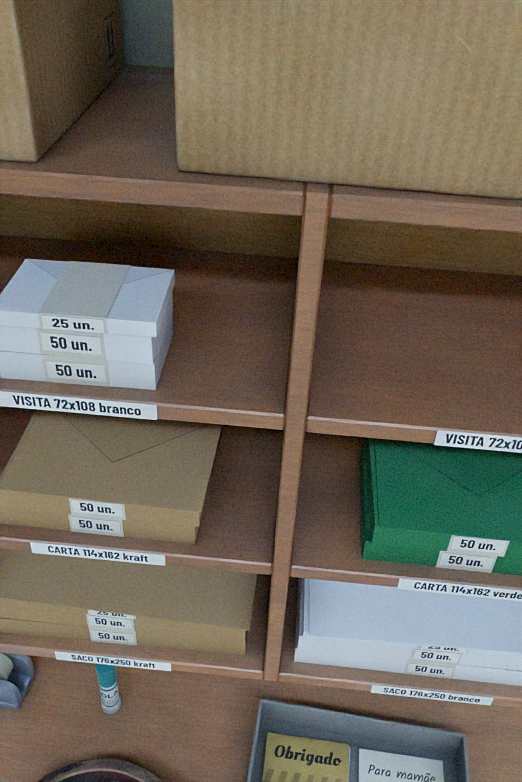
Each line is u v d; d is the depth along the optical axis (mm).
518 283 636
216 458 665
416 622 646
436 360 535
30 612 663
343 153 379
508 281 638
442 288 623
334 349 541
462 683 663
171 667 672
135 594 657
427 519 553
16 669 969
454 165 376
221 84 366
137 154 417
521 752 931
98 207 646
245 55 356
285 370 516
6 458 653
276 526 544
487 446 476
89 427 621
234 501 622
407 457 608
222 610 647
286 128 375
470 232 629
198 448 606
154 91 521
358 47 348
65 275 498
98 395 484
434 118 363
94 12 475
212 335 549
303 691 985
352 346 545
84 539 582
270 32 349
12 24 355
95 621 661
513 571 569
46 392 485
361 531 598
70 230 662
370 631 636
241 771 897
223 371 512
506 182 378
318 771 890
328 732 937
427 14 336
